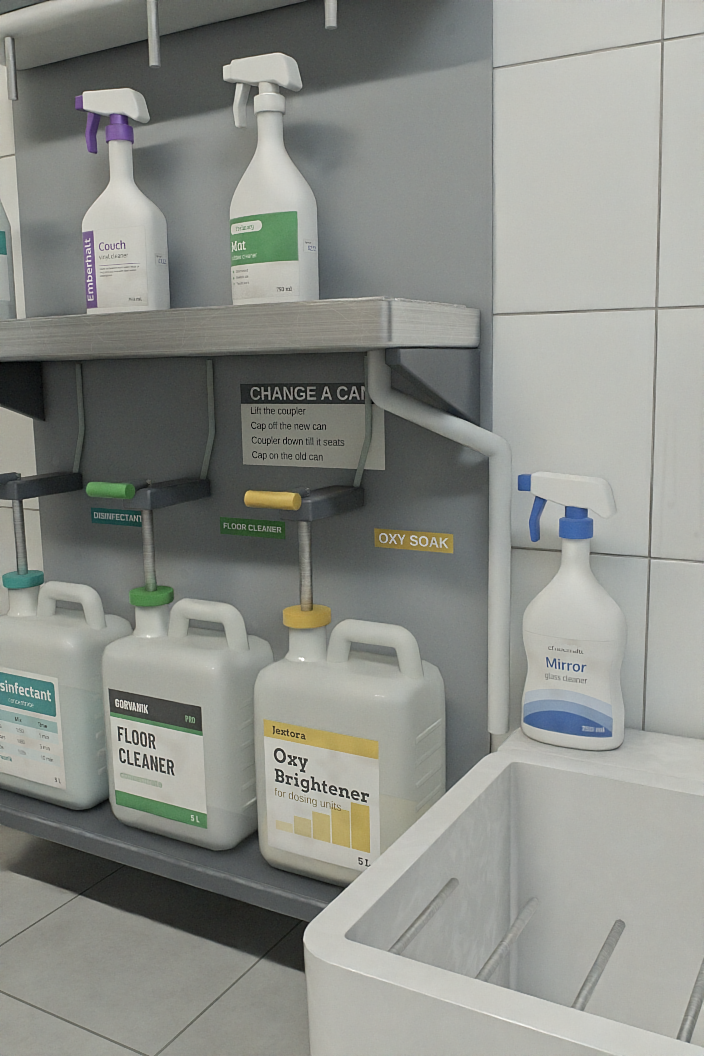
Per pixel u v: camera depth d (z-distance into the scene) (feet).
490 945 2.988
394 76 3.396
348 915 2.214
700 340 3.050
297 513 3.406
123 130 3.717
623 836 2.924
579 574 3.086
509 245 3.308
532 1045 1.828
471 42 3.242
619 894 2.956
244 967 3.730
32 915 4.109
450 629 3.624
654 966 2.932
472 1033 1.891
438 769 3.446
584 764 3.020
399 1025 1.977
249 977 3.667
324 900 3.357
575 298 3.225
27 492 4.151
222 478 4.042
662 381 3.128
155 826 3.791
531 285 3.292
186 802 3.677
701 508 3.128
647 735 3.241
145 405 4.187
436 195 3.389
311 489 3.833
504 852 3.052
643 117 3.029
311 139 3.595
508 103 3.233
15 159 4.347
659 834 2.867
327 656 3.480
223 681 3.562
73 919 4.076
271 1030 3.366
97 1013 3.468
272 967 3.727
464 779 2.932
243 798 3.698
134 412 4.224
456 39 3.266
